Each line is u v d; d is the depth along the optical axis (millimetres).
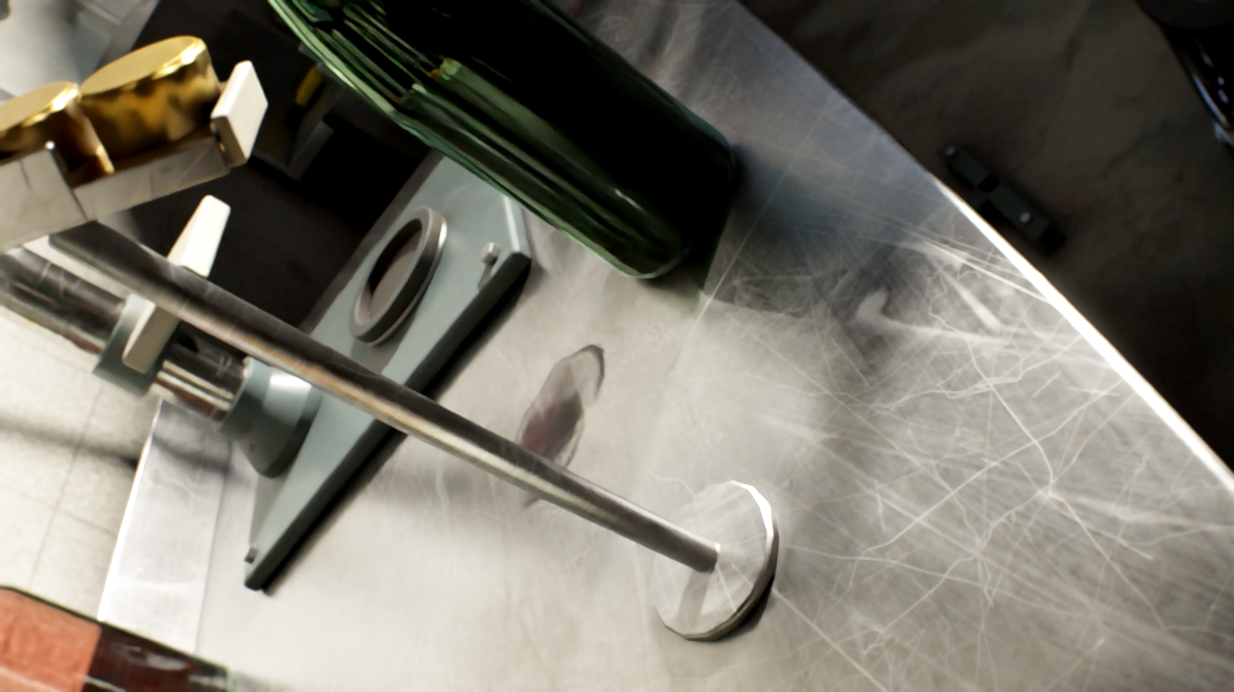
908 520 284
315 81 1711
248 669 651
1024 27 1616
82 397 926
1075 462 248
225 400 723
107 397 953
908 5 1930
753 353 382
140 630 745
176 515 868
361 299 746
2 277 627
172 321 642
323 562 631
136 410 971
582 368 482
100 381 962
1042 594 237
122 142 199
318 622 591
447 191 751
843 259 366
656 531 317
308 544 670
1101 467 241
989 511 263
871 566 286
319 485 661
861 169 384
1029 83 1544
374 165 1923
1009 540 253
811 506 318
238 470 924
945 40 1779
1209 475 215
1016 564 247
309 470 693
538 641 400
